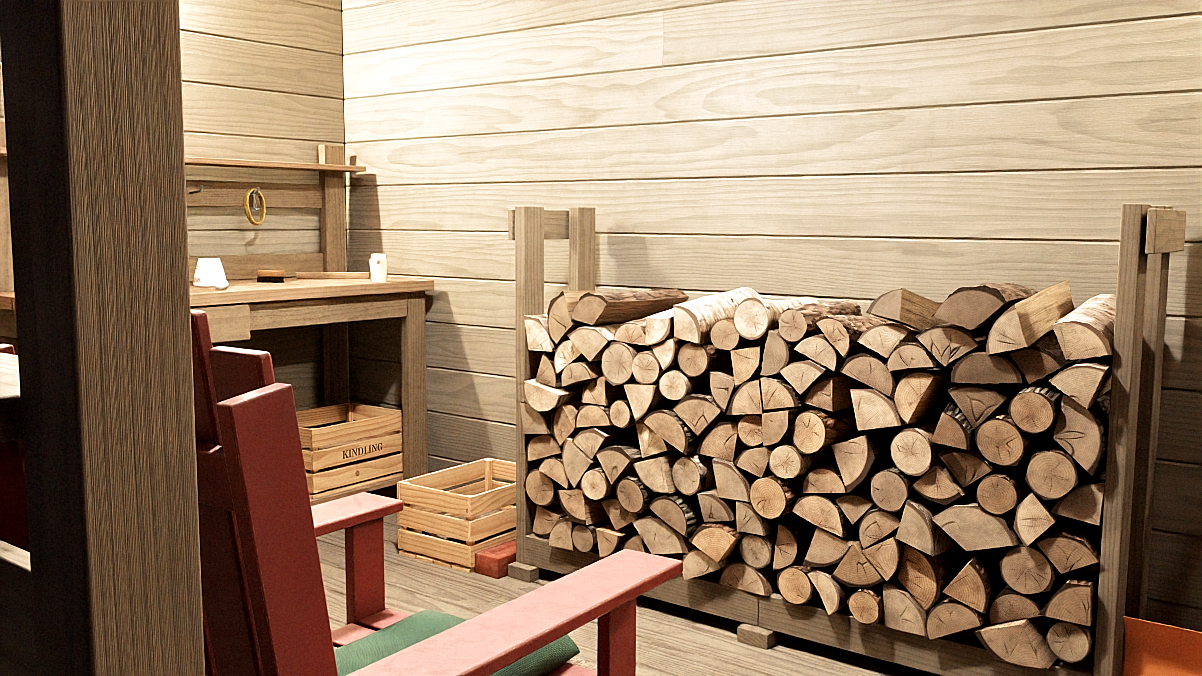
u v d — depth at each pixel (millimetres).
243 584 1103
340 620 2848
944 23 2689
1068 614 2210
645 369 2820
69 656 766
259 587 959
